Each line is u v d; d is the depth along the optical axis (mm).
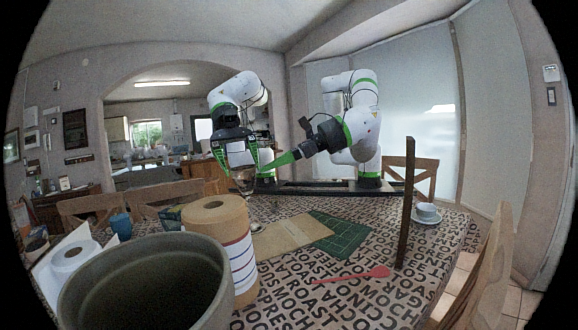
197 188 998
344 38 1842
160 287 246
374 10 1351
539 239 493
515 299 473
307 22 1935
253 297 347
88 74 1367
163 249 265
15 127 702
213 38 2065
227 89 622
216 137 548
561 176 370
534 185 611
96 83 1451
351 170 2579
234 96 637
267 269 451
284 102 2888
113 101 3588
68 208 586
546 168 508
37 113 968
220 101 601
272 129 2887
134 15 1192
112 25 1174
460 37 1100
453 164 1432
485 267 163
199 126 5273
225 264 197
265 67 2647
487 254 197
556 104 369
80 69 1288
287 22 1915
